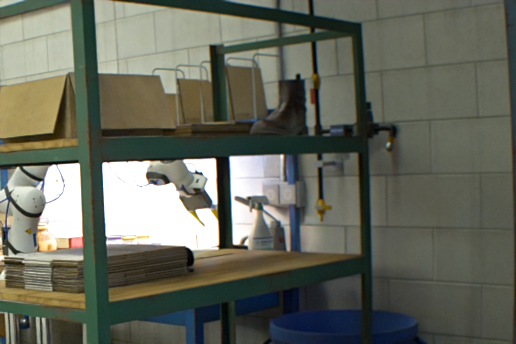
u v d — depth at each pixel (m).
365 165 2.828
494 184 3.109
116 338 4.792
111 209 4.732
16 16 5.207
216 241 4.204
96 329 2.132
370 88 3.488
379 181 3.499
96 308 2.126
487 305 3.170
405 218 3.420
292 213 3.781
